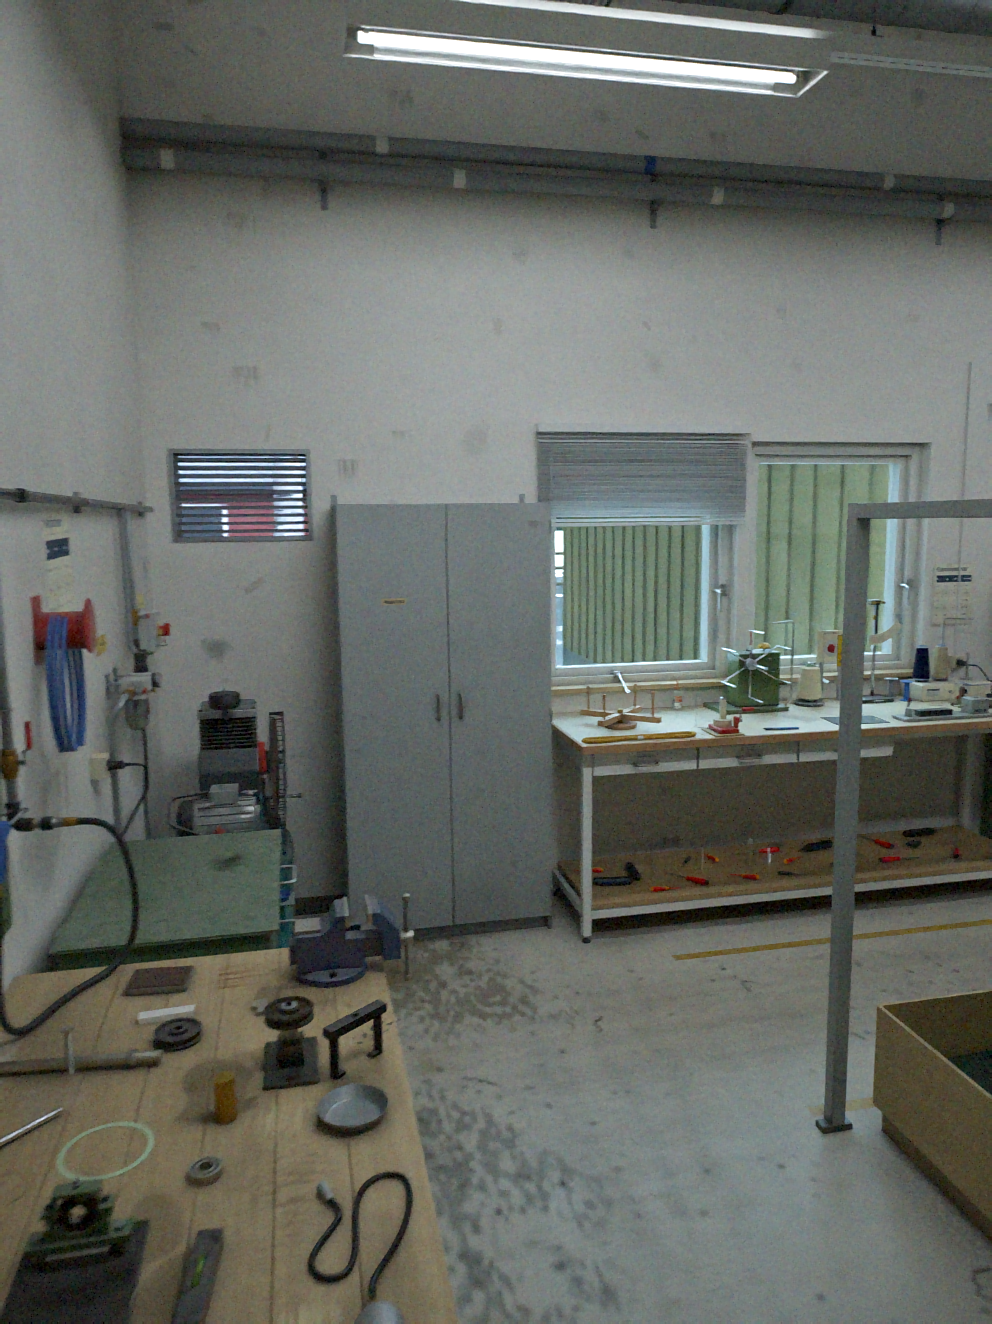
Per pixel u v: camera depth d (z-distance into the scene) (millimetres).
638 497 4526
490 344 4320
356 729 3963
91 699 2841
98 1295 1142
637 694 4700
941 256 4736
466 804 4109
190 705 4249
